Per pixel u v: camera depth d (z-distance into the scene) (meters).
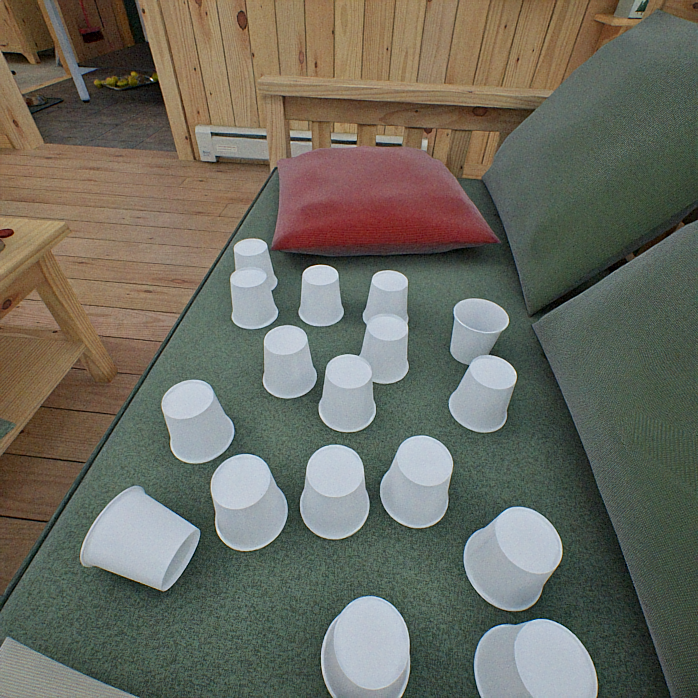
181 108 2.069
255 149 2.125
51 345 0.967
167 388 0.503
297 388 0.493
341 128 2.065
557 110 0.720
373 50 1.823
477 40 1.757
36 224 0.825
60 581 0.347
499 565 0.316
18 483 0.871
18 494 0.854
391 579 0.354
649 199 0.513
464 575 0.358
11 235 0.789
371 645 0.268
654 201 0.509
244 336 0.576
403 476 0.354
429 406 0.493
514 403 0.499
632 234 0.532
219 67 1.936
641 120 0.547
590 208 0.564
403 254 0.746
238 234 0.792
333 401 0.442
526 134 0.774
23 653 0.271
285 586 0.348
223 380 0.515
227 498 0.338
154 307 1.314
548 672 0.260
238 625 0.327
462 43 1.770
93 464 0.433
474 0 1.668
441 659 0.314
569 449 0.454
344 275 0.692
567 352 0.480
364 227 0.672
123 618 0.329
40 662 0.268
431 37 1.768
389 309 0.566
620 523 0.348
